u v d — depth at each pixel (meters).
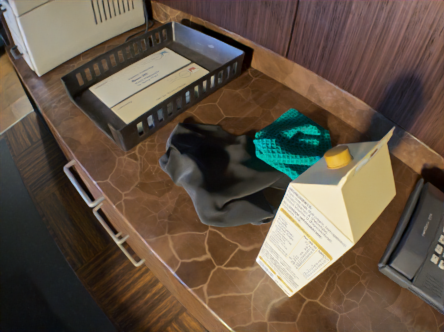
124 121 0.550
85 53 0.723
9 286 1.116
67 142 0.522
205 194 0.420
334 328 0.340
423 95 0.406
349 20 0.428
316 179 0.212
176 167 0.473
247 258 0.402
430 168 0.473
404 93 0.434
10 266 1.181
